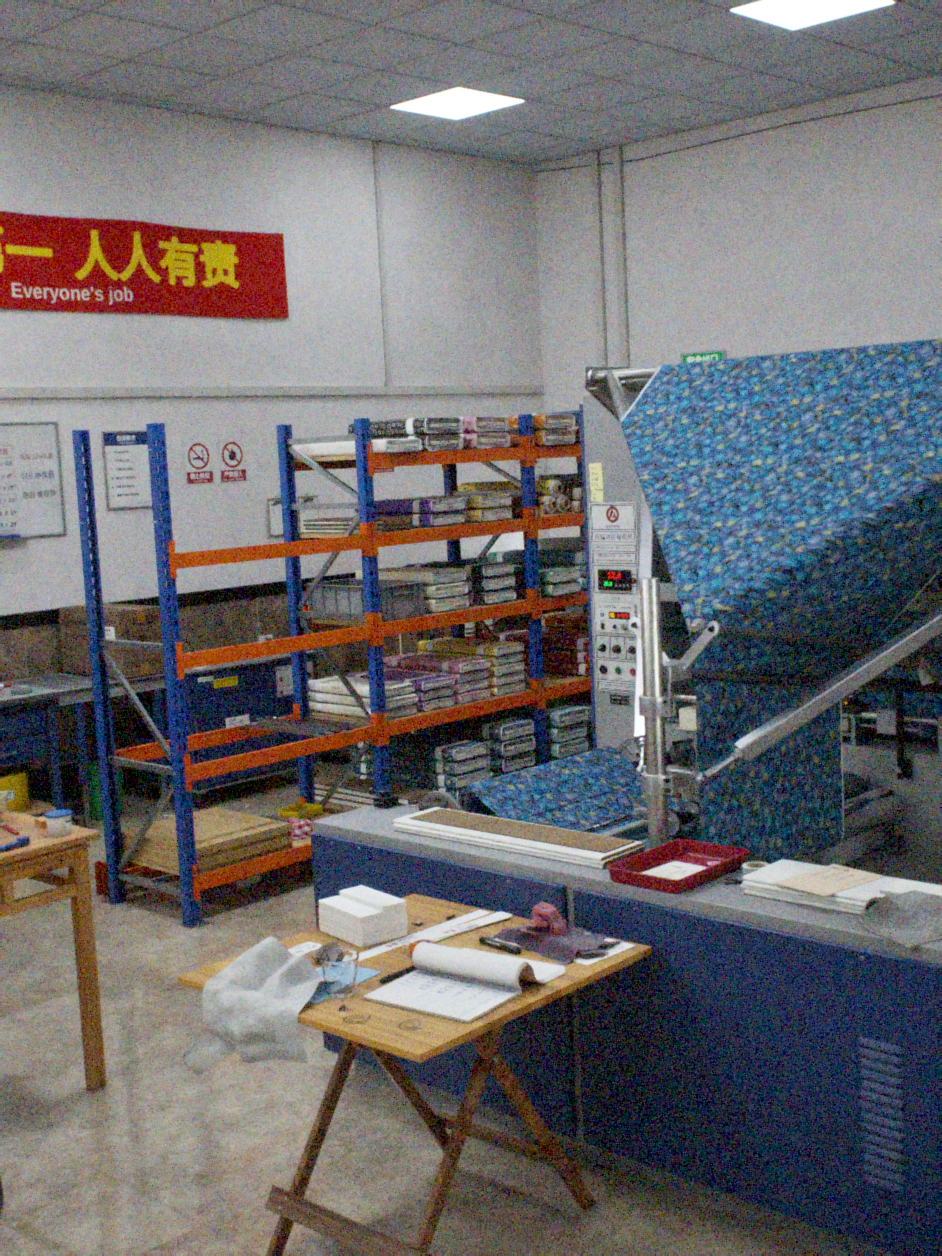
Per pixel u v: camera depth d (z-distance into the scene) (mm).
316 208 9573
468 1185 3789
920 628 3963
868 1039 3178
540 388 11145
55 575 8358
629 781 5039
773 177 9663
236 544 9242
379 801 4530
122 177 8547
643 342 10527
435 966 3366
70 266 8319
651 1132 3631
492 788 4737
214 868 6152
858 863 4784
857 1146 3231
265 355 9335
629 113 9459
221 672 8125
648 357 10512
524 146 10325
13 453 8133
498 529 7241
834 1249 3382
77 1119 4291
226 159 9056
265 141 9259
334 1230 3374
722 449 4556
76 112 8319
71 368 8370
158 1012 5105
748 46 7992
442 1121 3895
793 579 4004
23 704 7434
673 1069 3560
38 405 8235
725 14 7376
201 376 8999
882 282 9229
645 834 4635
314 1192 3793
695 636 4019
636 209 10433
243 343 9210
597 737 5857
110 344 8541
